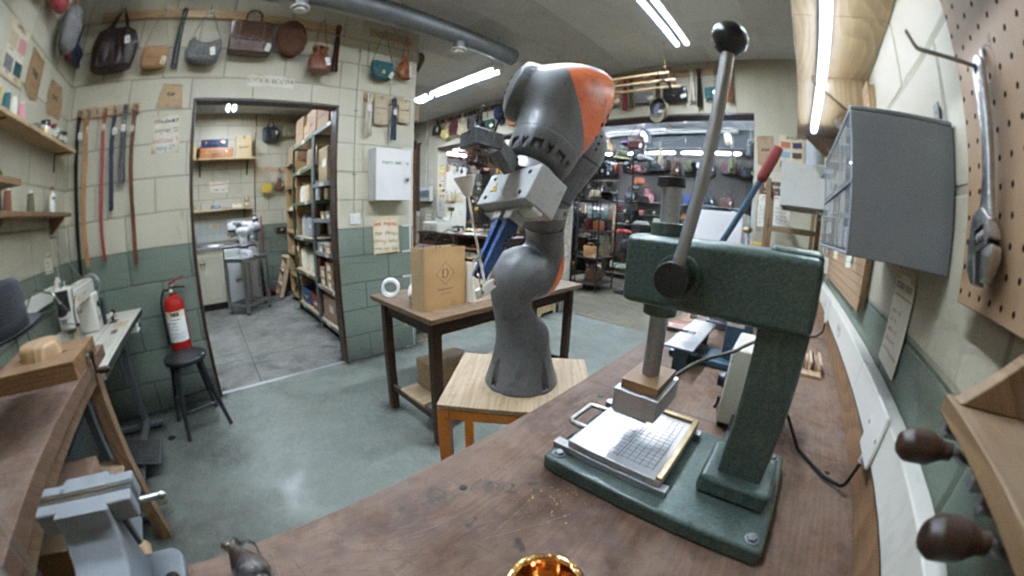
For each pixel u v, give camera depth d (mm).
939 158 202
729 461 382
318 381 2455
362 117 2491
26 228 621
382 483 1515
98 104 1046
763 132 2515
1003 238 93
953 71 138
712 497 384
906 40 242
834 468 411
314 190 3318
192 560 818
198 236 4025
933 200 222
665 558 327
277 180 4711
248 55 1681
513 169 454
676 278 362
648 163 6205
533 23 2449
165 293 1685
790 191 1393
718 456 423
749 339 593
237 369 2480
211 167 3964
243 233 3837
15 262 538
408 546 351
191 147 1629
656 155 6416
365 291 2835
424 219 6304
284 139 4693
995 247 97
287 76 1977
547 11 2239
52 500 124
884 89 417
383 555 332
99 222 1235
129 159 1306
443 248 1732
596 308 4742
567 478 473
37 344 426
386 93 2581
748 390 361
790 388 324
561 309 4561
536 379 1059
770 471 374
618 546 354
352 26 2198
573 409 676
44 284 809
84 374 546
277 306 4361
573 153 462
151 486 1084
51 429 307
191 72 1476
